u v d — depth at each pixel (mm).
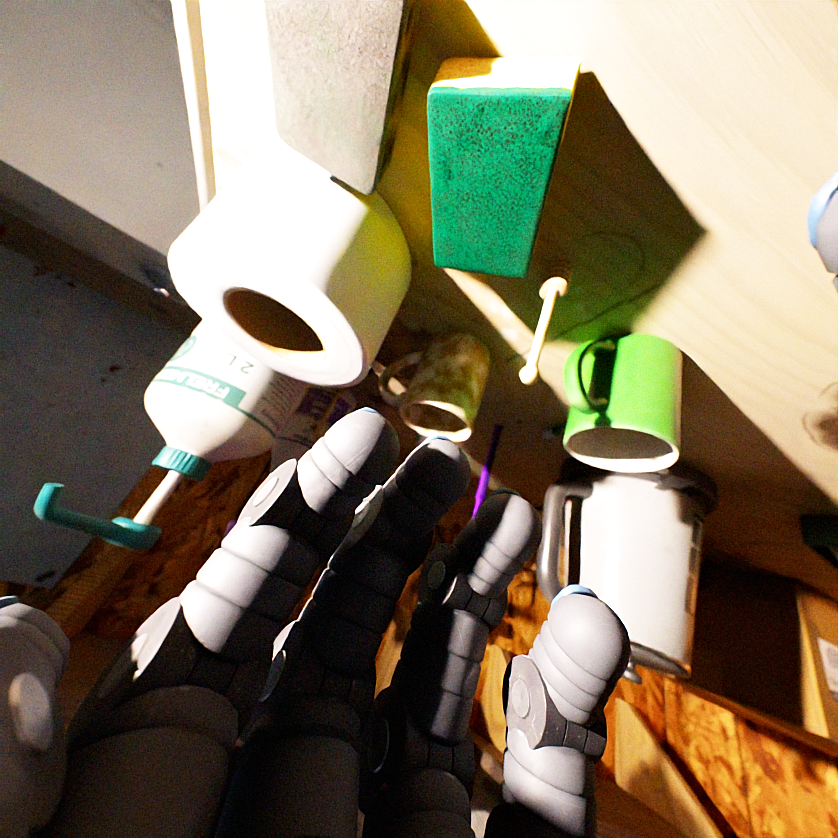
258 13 226
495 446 512
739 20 176
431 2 197
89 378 648
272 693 88
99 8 551
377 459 88
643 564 433
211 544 661
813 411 340
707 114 200
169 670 69
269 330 331
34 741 51
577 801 89
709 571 750
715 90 193
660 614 415
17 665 55
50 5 528
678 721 995
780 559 616
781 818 826
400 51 190
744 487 472
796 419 353
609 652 89
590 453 343
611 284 287
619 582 433
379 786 90
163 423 368
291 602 84
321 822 71
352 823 76
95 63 534
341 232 256
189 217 538
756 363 313
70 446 615
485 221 240
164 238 518
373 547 102
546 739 91
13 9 511
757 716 718
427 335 406
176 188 539
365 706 94
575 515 504
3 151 472
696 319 293
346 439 87
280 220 240
